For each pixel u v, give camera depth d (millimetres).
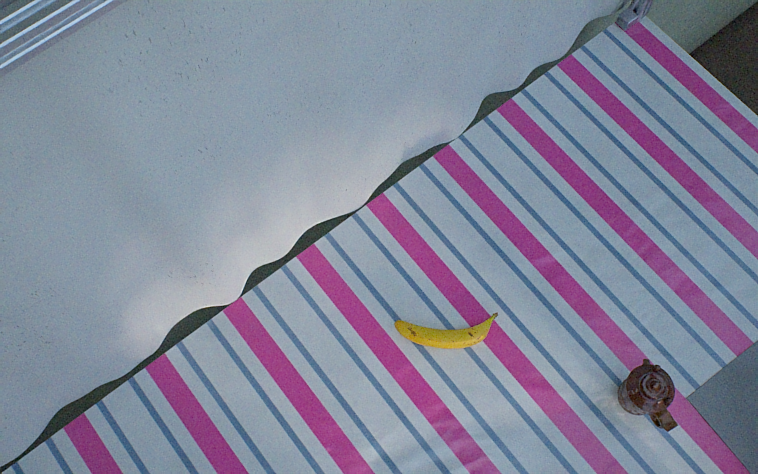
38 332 1050
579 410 1324
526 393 1335
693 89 1551
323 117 1125
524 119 1530
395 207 1464
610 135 1515
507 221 1451
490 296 1399
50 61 697
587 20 1597
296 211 1345
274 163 1143
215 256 1214
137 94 807
